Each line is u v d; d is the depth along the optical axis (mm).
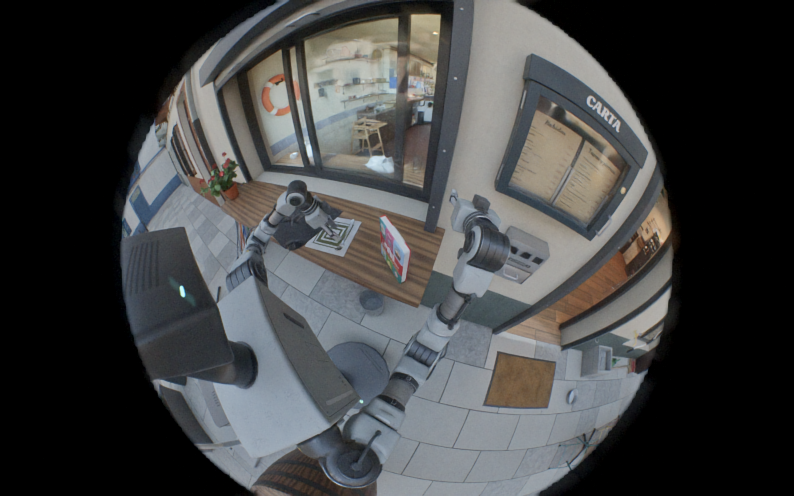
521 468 501
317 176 1116
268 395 153
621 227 320
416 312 1621
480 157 527
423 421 1031
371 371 1090
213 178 776
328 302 1644
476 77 314
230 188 959
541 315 1542
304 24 179
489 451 759
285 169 1231
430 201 704
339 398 244
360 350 1177
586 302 1563
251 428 110
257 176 1236
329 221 703
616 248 357
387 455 166
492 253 249
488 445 806
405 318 1586
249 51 233
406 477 665
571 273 656
